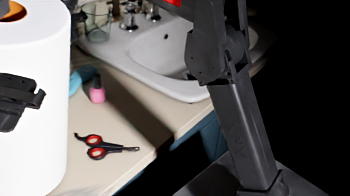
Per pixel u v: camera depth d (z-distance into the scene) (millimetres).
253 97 572
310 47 2316
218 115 560
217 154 1336
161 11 1294
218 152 1337
